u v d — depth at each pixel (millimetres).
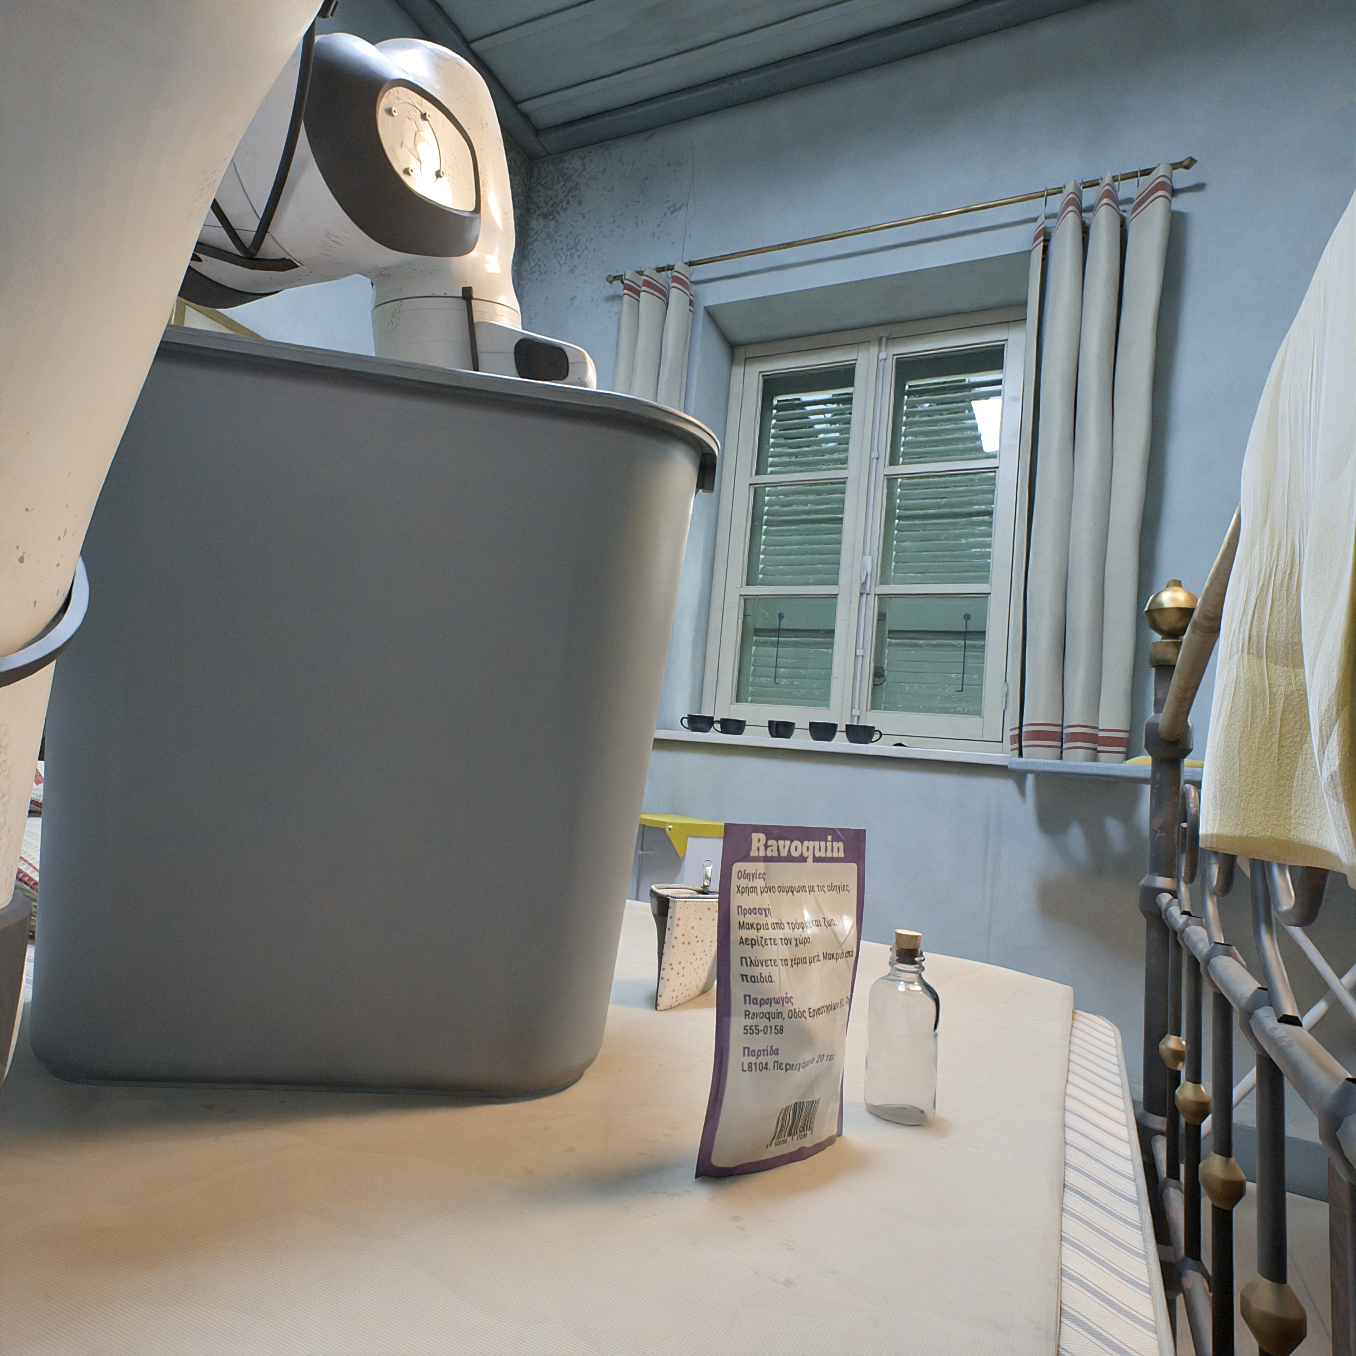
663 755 2665
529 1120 446
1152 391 2215
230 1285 298
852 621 2730
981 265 2476
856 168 2642
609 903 492
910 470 2726
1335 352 241
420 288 489
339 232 421
